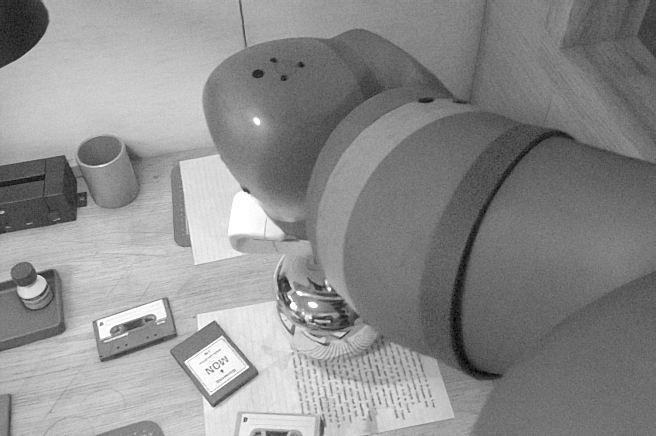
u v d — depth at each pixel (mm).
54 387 844
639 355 170
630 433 156
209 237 993
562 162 298
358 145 350
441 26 1059
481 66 1101
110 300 928
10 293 934
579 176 290
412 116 345
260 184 485
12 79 956
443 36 1074
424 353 337
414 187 310
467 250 294
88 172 977
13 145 1041
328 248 355
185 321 904
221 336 875
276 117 456
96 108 1025
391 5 1009
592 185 286
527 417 180
